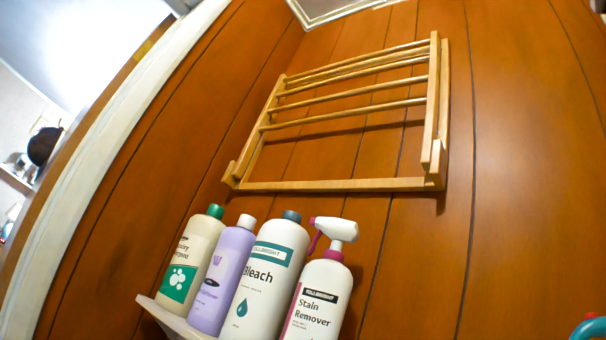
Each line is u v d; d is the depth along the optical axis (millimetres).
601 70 382
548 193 370
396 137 615
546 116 429
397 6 916
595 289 258
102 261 572
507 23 592
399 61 725
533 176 399
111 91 764
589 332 196
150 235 672
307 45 1117
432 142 497
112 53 1782
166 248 703
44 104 2884
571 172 358
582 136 368
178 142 745
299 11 1145
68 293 501
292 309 422
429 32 743
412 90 662
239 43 916
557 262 315
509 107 487
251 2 960
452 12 734
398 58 725
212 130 831
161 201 701
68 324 488
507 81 517
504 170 436
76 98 2624
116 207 610
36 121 2810
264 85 1001
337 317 395
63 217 505
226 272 539
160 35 885
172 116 732
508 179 424
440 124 540
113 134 600
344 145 692
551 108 429
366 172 611
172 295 576
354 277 497
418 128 593
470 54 619
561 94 426
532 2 573
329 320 391
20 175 2647
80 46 1799
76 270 523
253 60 963
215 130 839
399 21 856
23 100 2658
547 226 349
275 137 876
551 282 307
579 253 298
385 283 459
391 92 699
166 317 505
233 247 561
